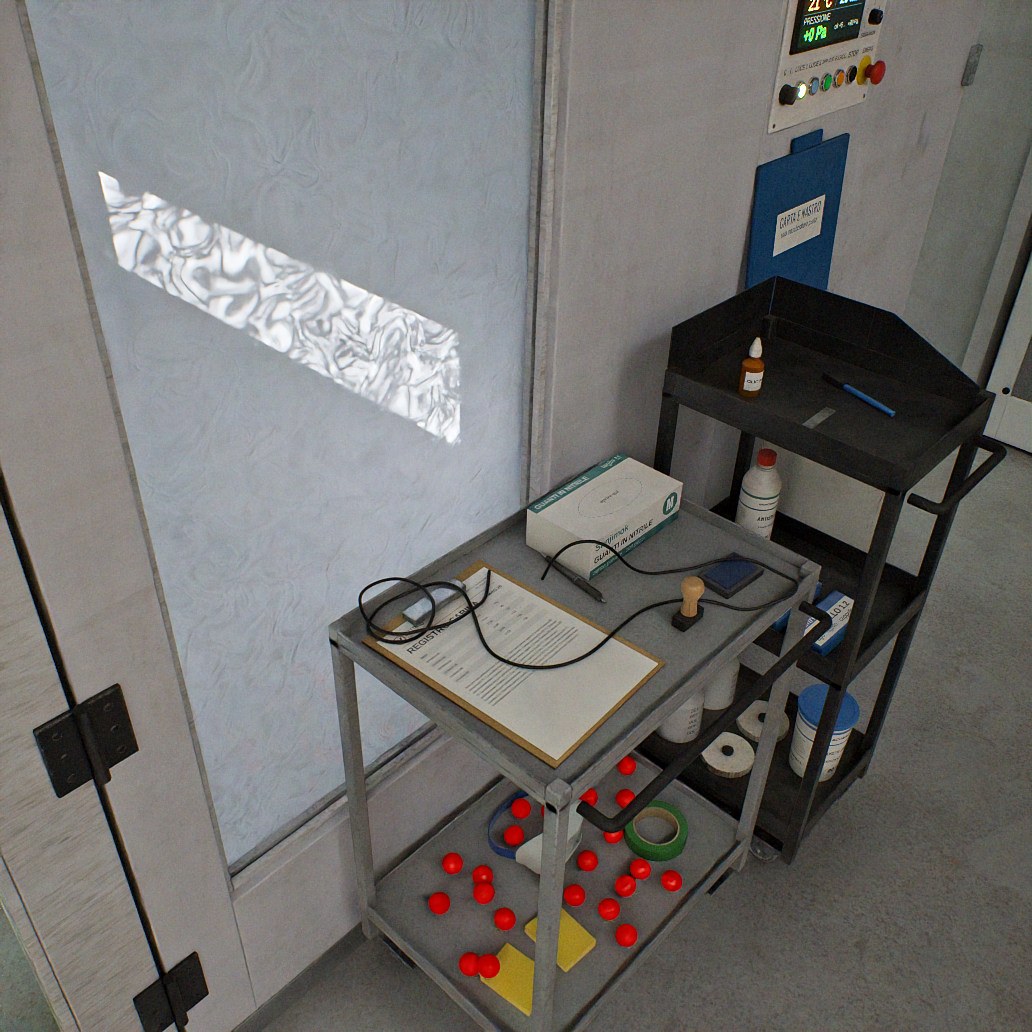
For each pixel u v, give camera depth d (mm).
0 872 1137
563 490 1490
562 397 1559
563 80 1281
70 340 927
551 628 1334
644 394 1741
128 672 1145
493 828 1800
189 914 1412
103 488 1019
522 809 1797
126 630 1118
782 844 1884
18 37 791
